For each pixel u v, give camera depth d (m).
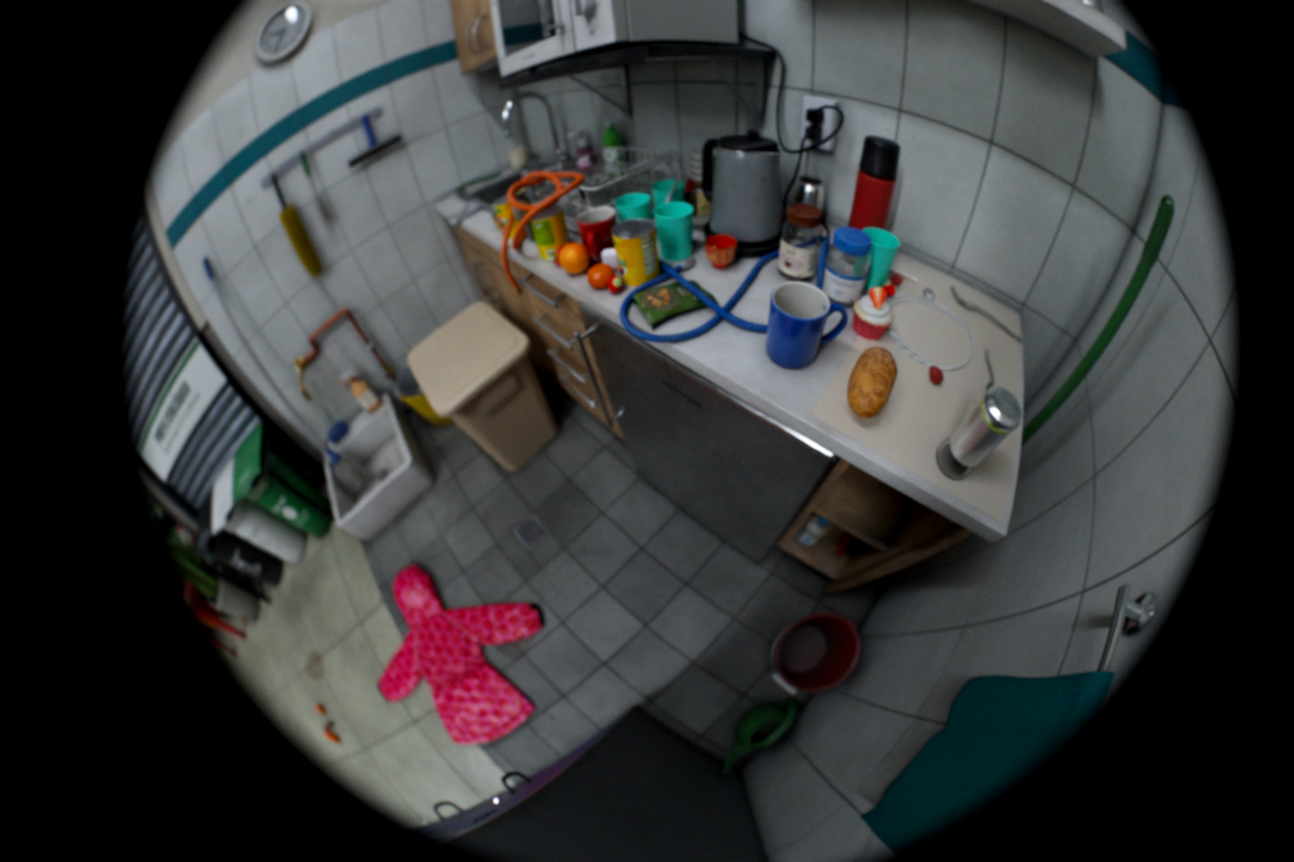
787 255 0.595
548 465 1.323
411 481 1.120
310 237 0.817
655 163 0.780
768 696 0.671
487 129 1.263
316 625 0.575
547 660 0.771
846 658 0.628
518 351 1.048
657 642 0.838
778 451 0.500
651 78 0.840
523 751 0.483
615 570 1.023
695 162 0.825
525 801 0.106
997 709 0.096
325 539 0.924
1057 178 0.335
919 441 0.377
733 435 0.564
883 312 0.475
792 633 0.821
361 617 0.712
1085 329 0.404
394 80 0.798
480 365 1.005
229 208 0.414
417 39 0.757
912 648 0.453
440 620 0.795
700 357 0.507
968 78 0.364
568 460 1.339
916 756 0.124
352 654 0.560
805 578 0.957
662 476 1.020
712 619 0.889
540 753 0.490
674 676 0.750
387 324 1.283
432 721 0.475
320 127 0.644
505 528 1.121
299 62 0.393
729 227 0.665
